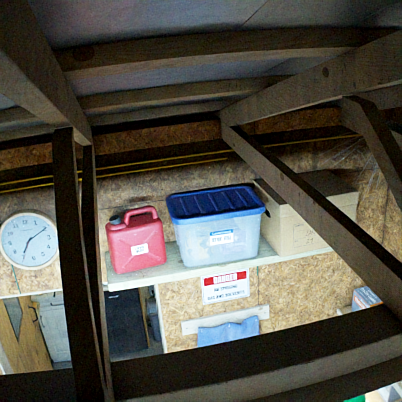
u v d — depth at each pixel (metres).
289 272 2.540
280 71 1.412
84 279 0.690
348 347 0.840
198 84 1.440
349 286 2.683
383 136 0.890
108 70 0.853
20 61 0.354
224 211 1.998
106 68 0.831
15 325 3.512
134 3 0.603
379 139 0.886
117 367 0.840
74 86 1.182
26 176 2.031
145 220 2.053
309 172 2.312
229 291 2.498
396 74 0.783
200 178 2.219
